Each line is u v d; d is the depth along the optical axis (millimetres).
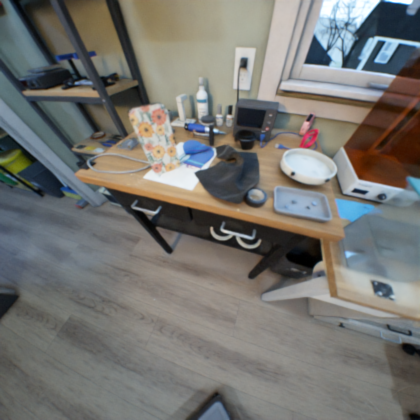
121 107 735
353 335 831
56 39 542
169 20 432
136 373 735
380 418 630
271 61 442
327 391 695
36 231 1248
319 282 410
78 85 541
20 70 691
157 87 612
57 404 653
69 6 447
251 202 327
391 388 690
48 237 1213
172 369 748
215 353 789
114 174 412
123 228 1271
